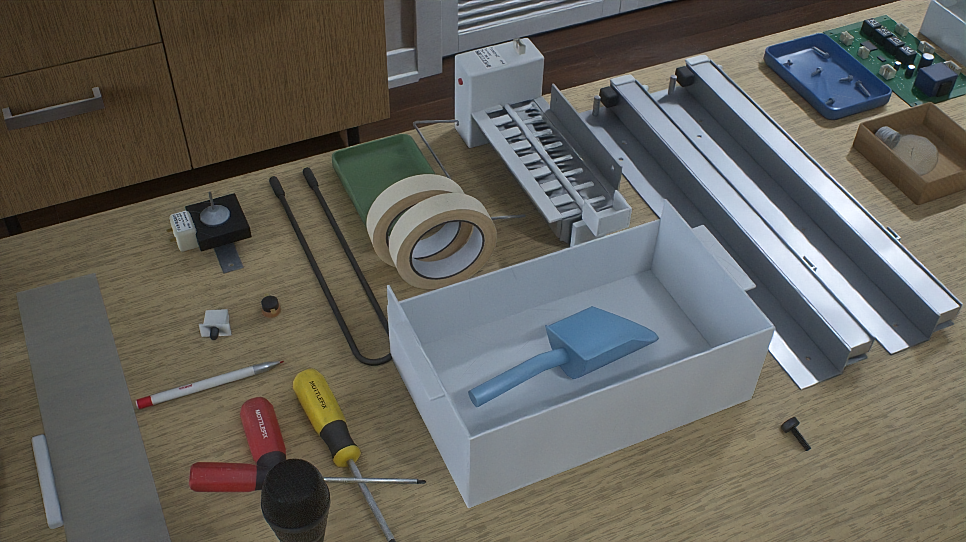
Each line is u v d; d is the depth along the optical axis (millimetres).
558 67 2759
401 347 919
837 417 1004
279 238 1158
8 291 1096
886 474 961
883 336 1072
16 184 2084
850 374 1041
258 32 2083
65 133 2054
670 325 1075
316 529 738
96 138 2090
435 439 966
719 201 1163
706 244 1012
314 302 1093
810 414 1006
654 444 979
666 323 1077
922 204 1216
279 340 1057
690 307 1071
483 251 1093
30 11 1862
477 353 1045
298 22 2106
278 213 1185
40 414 989
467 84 1206
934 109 1291
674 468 961
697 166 1203
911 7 1507
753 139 1252
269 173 1232
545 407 1001
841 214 1152
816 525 923
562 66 2762
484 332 1064
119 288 1102
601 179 1155
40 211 2344
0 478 940
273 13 2069
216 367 1032
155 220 1174
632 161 1256
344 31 2166
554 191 1142
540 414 871
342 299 1097
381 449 969
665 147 1227
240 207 1150
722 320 1019
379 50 2235
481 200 1207
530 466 923
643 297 1102
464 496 925
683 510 931
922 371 1045
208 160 2241
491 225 1070
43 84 1965
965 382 1036
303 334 1063
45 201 2139
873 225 1140
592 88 1359
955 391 1028
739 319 989
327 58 2193
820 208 1172
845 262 1145
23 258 1129
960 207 1214
